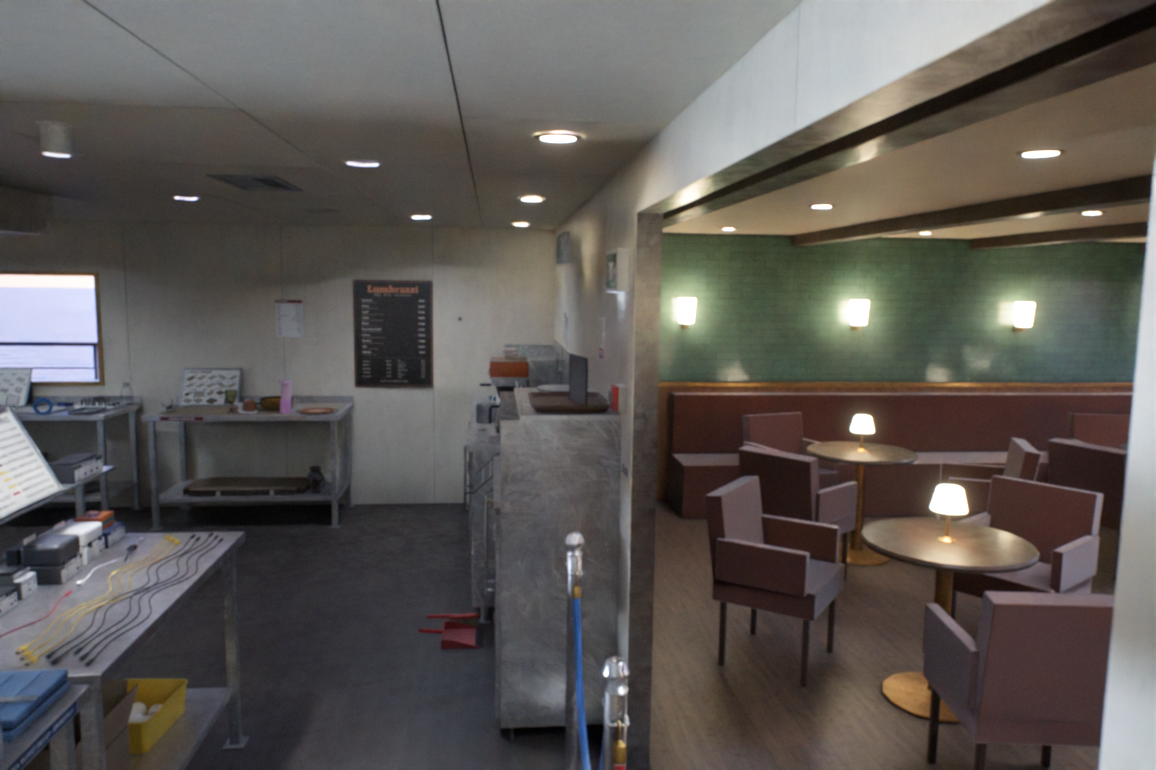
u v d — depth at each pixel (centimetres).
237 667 335.4
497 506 333.4
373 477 710.5
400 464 711.6
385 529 639.5
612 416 332.6
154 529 629.7
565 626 341.0
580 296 492.6
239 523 650.1
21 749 177.8
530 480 332.3
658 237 301.0
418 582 526.9
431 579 532.5
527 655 340.8
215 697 330.6
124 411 652.5
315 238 682.5
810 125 136.0
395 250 690.1
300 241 681.6
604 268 385.1
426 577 536.0
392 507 702.8
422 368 702.2
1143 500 65.2
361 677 398.8
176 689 319.4
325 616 471.1
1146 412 64.9
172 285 675.4
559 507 334.8
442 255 694.5
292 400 656.7
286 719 359.5
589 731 353.2
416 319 696.9
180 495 641.2
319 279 686.6
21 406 655.4
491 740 345.1
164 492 649.7
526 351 527.6
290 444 700.1
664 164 249.2
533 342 710.8
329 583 522.9
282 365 691.8
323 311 690.0
